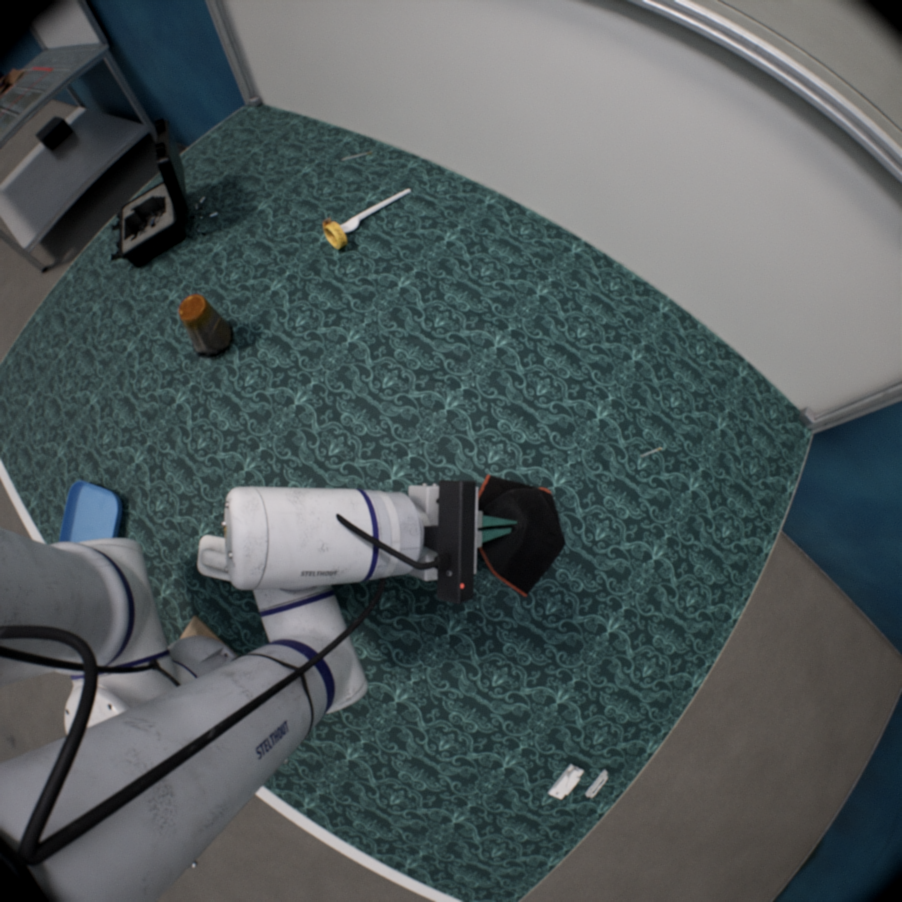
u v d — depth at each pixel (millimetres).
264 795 557
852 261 426
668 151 511
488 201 831
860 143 272
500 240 805
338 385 724
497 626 647
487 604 654
